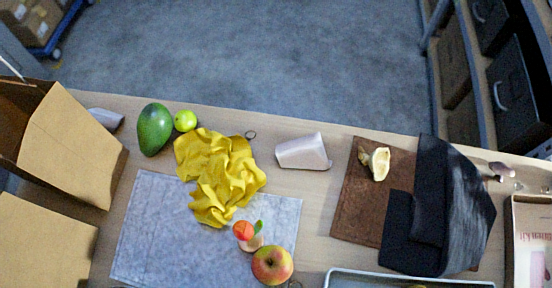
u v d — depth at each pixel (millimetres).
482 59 1013
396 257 456
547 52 586
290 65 1652
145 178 532
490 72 952
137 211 507
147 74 1675
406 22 1773
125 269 466
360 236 479
